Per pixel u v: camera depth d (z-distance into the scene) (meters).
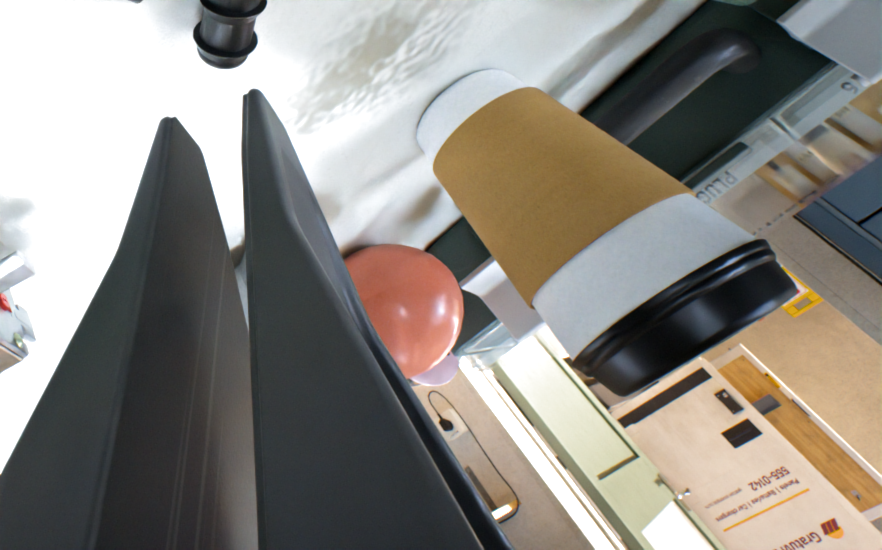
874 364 5.742
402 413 0.069
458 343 0.344
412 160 0.287
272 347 0.080
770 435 4.518
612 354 0.193
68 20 0.159
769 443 4.515
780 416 5.561
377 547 0.062
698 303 0.181
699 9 0.294
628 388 0.194
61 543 0.078
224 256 0.123
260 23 0.187
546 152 0.219
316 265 0.085
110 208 0.221
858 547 4.140
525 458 2.301
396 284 0.292
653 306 0.184
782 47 0.269
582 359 0.203
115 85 0.181
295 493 0.068
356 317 0.111
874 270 1.334
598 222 0.200
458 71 0.250
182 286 0.107
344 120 0.242
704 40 0.257
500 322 0.336
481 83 0.247
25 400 0.297
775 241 1.922
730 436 4.663
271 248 0.090
